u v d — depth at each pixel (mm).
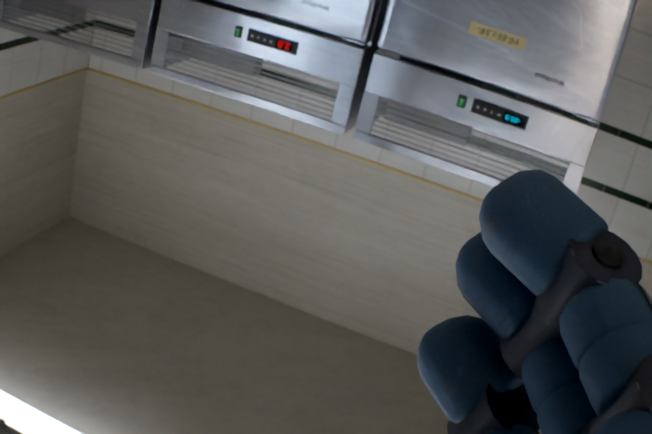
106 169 4008
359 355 3654
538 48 2266
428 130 2565
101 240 4049
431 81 2410
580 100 2273
